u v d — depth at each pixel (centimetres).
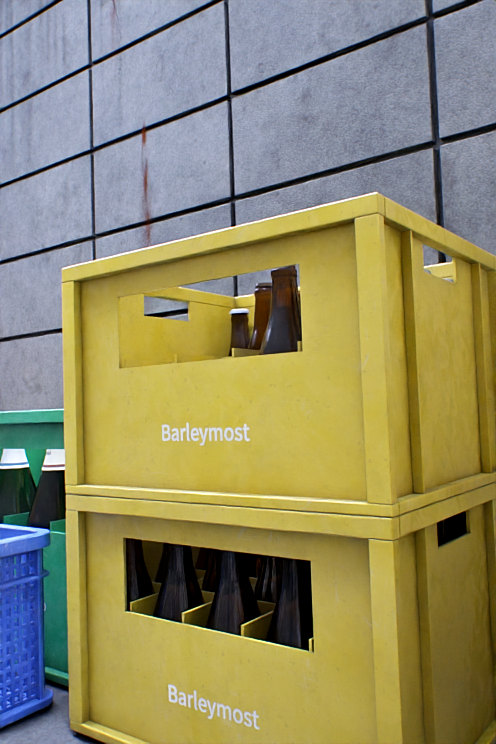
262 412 68.8
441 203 103.8
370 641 60.8
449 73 102.3
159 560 95.9
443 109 102.8
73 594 84.0
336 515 62.0
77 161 155.3
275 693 66.9
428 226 70.0
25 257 168.4
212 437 72.7
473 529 78.6
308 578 94.2
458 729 70.9
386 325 60.2
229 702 70.3
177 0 137.4
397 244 66.3
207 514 71.3
